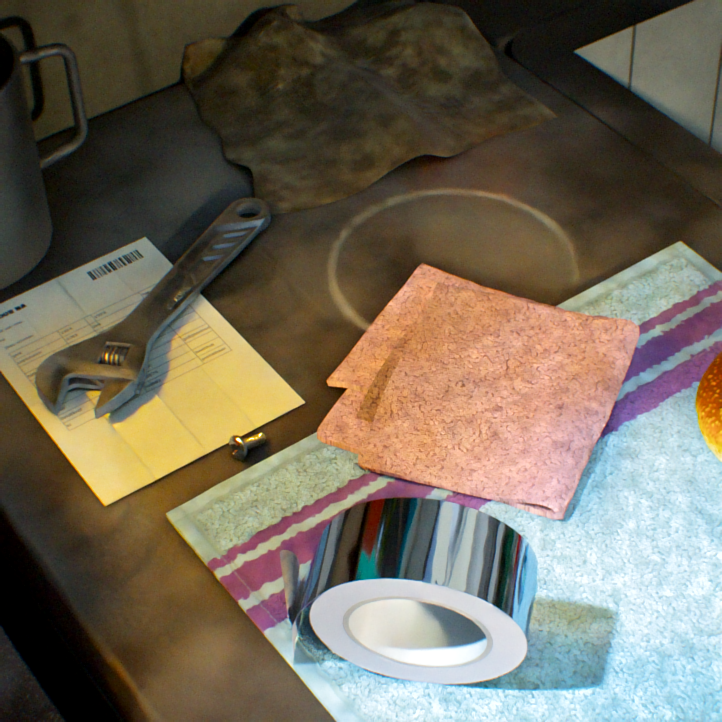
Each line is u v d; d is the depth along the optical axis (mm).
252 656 766
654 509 822
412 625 745
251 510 824
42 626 883
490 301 911
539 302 940
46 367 885
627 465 844
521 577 697
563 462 822
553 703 740
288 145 1049
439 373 872
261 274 961
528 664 756
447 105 1077
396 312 924
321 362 907
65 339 922
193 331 924
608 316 924
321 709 744
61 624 828
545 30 1146
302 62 1077
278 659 764
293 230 989
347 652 736
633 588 786
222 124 1067
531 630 770
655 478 837
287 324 929
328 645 733
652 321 922
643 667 752
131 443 863
